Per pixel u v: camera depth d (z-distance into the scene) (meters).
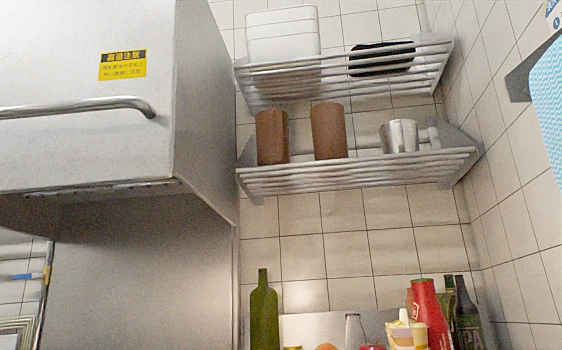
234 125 1.498
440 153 1.157
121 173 0.838
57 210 1.449
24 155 0.878
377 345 1.071
